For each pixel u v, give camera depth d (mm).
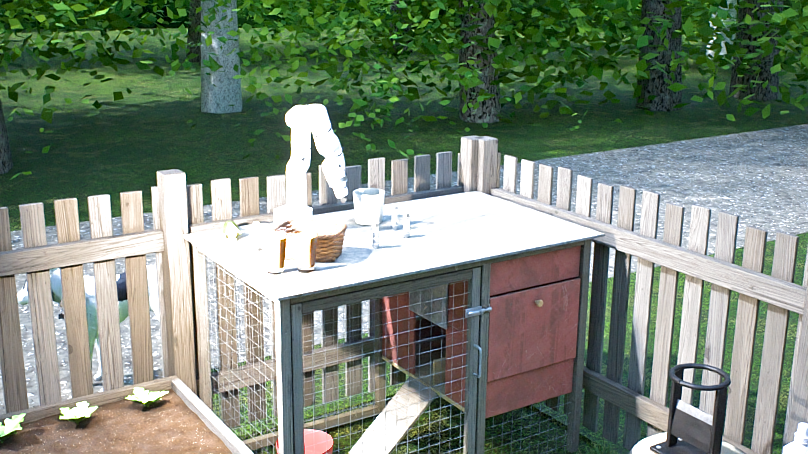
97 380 4891
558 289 3952
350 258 3591
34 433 3541
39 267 3641
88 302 4663
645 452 3380
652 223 3840
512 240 3837
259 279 3352
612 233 3980
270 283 3313
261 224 4026
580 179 4152
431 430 4476
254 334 4259
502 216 4186
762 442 3536
